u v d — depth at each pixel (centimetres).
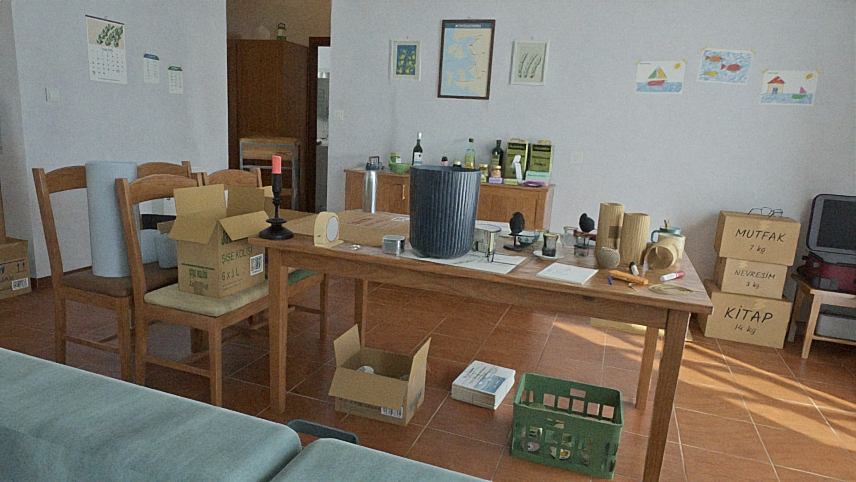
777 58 339.6
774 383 283.9
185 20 441.0
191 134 462.7
